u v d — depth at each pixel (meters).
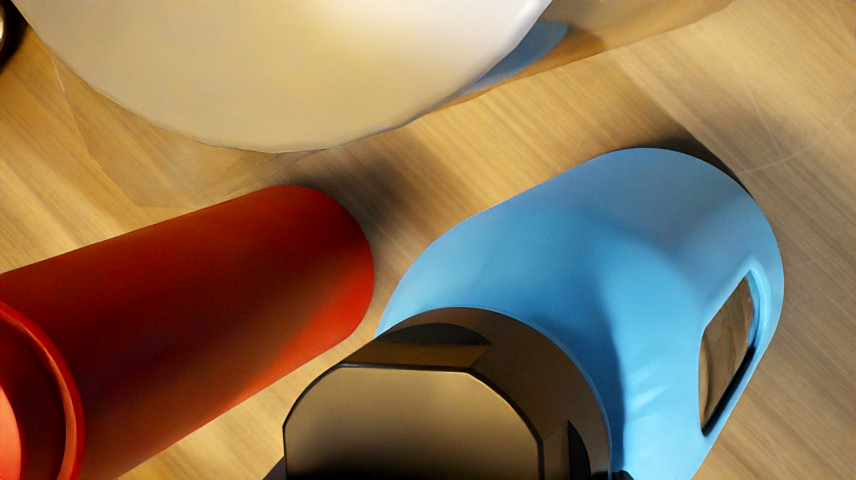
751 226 0.381
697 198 0.363
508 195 0.435
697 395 0.298
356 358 0.251
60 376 0.306
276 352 0.394
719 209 0.367
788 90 0.401
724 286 0.329
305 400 0.253
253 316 0.379
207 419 0.372
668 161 0.389
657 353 0.288
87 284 0.332
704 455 0.311
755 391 0.419
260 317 0.382
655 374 0.286
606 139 0.421
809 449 0.416
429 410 0.245
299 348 0.410
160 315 0.342
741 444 0.423
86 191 0.487
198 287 0.362
